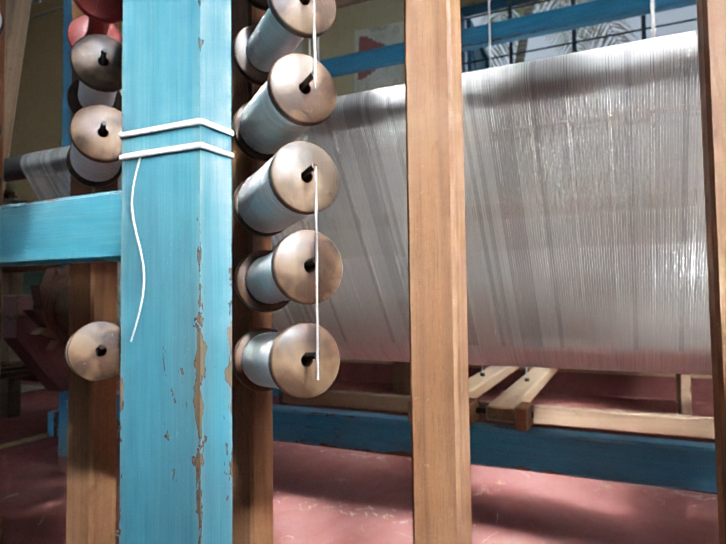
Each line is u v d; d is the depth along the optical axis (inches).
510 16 111.31
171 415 18.24
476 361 35.32
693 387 92.87
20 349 54.77
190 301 18.07
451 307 19.40
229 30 19.68
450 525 19.14
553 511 47.61
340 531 44.21
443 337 19.48
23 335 54.20
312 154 18.53
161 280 18.64
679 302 27.81
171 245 18.50
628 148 24.60
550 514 46.99
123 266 19.42
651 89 23.06
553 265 29.03
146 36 19.34
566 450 38.81
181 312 18.21
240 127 21.16
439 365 19.51
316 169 17.65
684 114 23.12
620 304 29.01
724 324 15.95
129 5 19.75
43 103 167.15
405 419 44.41
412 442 19.88
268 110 18.90
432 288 19.72
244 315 23.17
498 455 40.78
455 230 19.62
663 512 47.08
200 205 18.05
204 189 18.25
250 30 21.92
